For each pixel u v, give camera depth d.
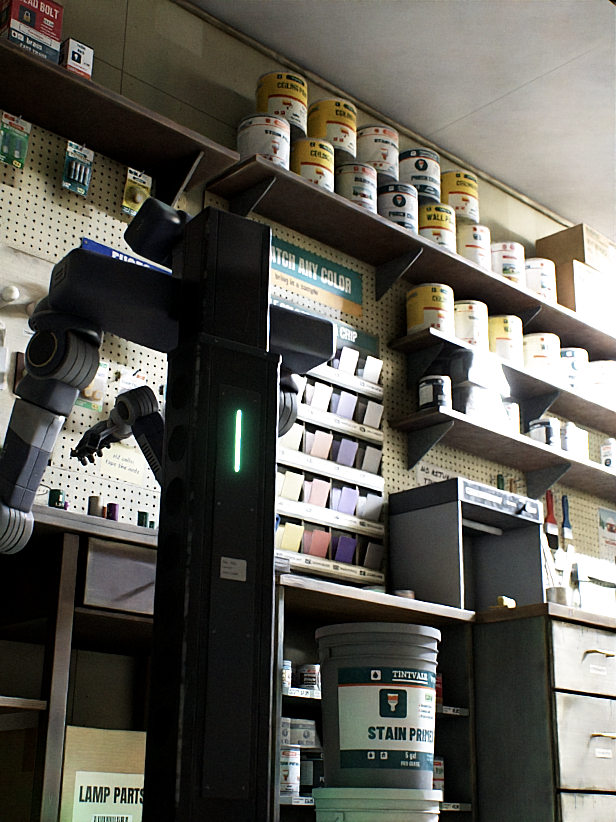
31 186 3.250
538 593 3.917
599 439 4.960
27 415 1.996
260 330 2.002
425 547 3.765
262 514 1.886
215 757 1.724
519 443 4.191
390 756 2.744
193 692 1.734
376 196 4.075
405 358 4.200
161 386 3.400
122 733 2.554
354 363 3.914
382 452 3.929
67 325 1.998
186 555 1.795
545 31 3.968
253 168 3.581
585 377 4.655
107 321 2.041
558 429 4.392
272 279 3.825
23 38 3.053
